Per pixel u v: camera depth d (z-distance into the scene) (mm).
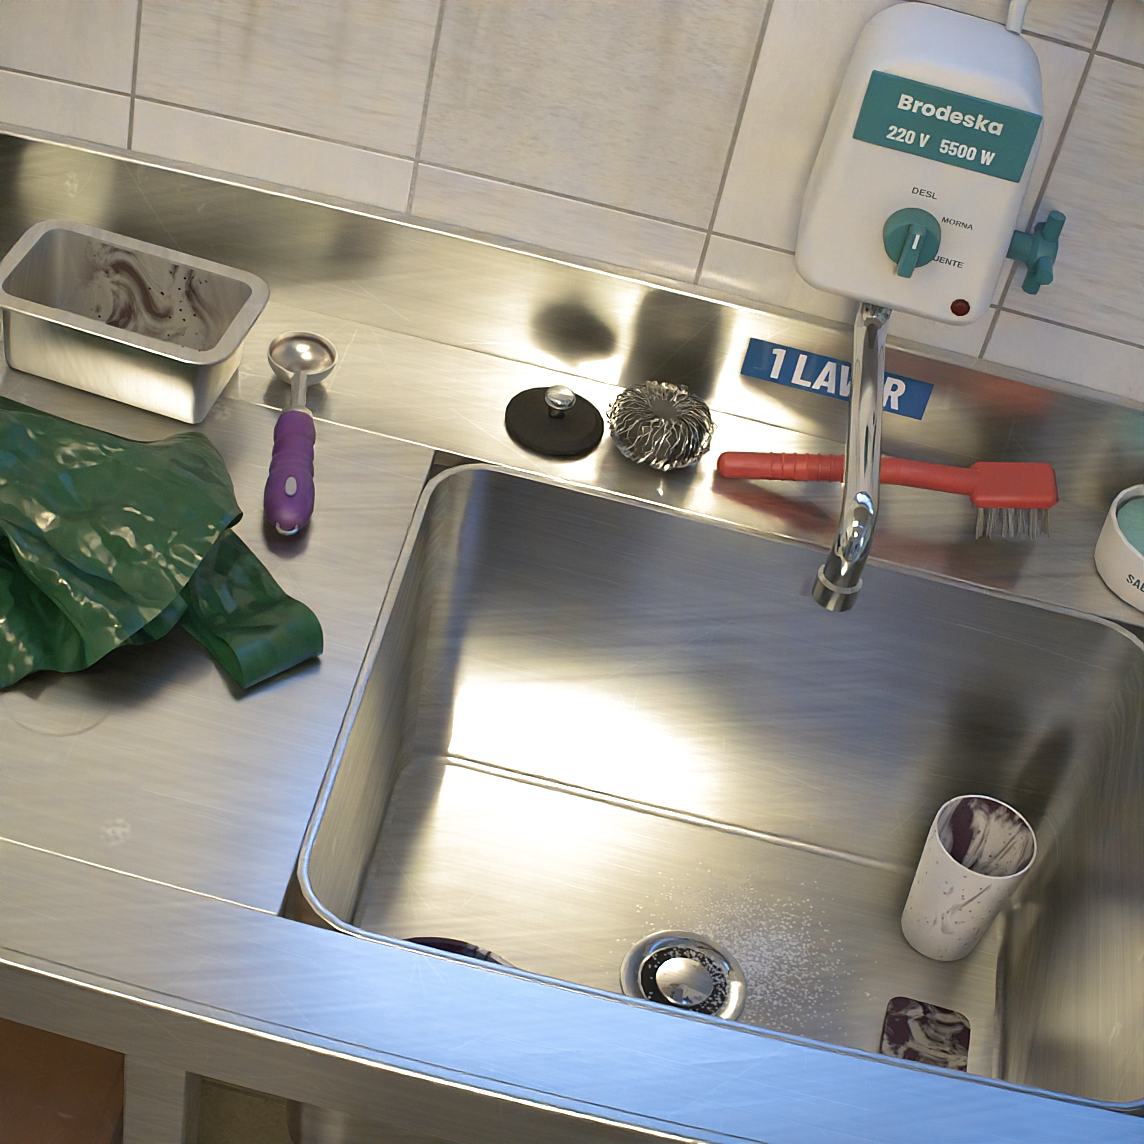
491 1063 1029
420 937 1338
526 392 1419
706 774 1507
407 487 1336
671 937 1449
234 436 1342
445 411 1400
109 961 1030
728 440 1433
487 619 1447
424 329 1450
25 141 1398
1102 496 1446
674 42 1292
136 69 1368
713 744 1487
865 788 1491
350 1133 1218
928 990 1455
